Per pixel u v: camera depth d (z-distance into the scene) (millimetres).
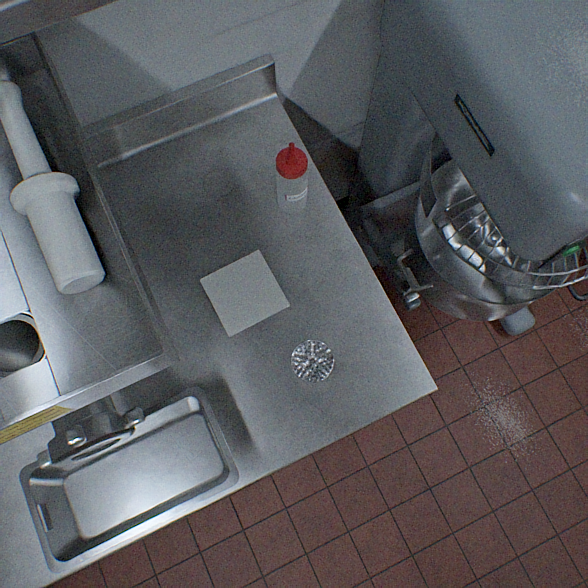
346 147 1665
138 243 1122
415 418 1912
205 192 1155
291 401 1036
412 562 1785
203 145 1186
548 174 849
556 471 1866
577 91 866
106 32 916
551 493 1847
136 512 979
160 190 1156
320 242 1126
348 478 1856
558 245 933
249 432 1019
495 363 1968
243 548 1793
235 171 1170
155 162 1174
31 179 645
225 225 1135
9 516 976
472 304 1352
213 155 1180
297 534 1806
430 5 942
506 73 879
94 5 515
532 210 901
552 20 904
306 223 1137
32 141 685
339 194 1960
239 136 1193
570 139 842
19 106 697
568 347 1986
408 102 1194
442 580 1771
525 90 868
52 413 619
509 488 1850
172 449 1009
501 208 984
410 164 1414
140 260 1112
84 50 929
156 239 1125
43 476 934
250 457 1007
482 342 1989
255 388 1042
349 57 1275
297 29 1115
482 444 1890
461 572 1778
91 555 868
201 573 1772
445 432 1900
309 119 1434
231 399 1036
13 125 683
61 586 1759
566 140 842
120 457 1005
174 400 936
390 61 1190
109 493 987
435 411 1920
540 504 1837
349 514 1824
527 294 1531
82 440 736
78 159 741
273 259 1115
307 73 1257
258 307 1081
